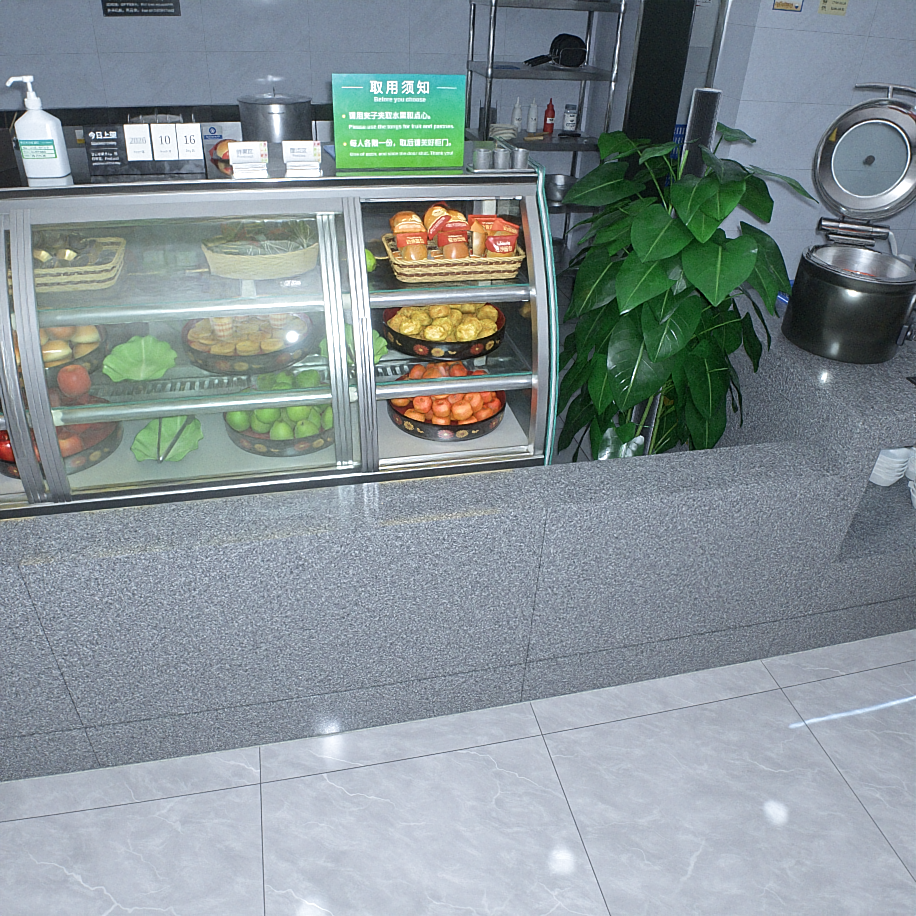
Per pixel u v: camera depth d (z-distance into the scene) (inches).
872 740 84.04
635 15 159.60
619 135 82.07
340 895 67.73
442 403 82.06
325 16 164.92
